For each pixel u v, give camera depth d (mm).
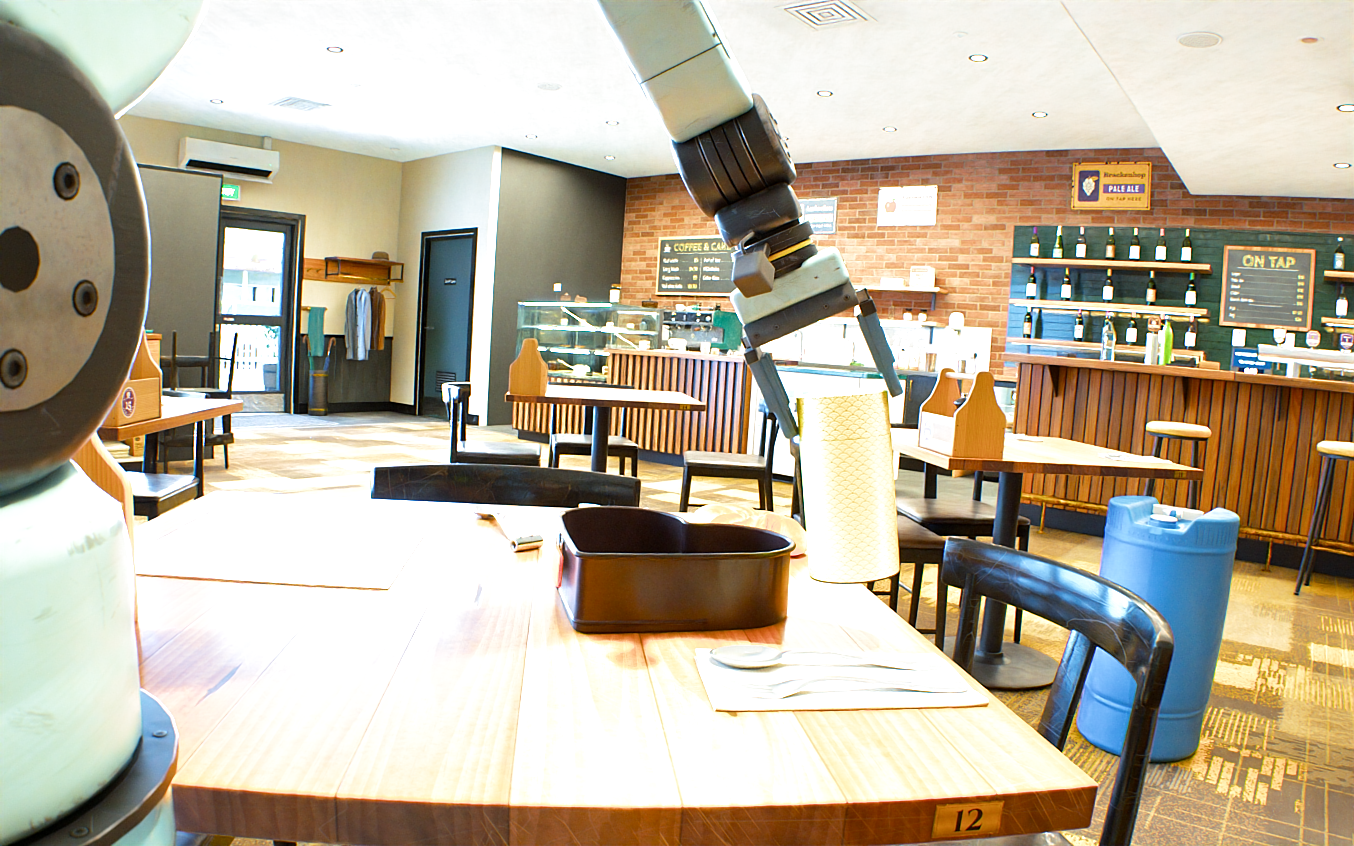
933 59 5498
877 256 8657
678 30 607
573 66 6250
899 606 3519
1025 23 4669
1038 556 1120
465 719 555
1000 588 1161
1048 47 4995
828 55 5641
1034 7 4421
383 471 1528
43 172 213
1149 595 2078
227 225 8685
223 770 452
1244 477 4646
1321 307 6137
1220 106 4420
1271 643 3125
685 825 468
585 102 7256
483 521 1162
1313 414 4402
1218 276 6644
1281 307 6321
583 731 552
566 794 469
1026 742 560
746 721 583
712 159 672
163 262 5584
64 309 228
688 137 674
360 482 5550
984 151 7853
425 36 5629
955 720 596
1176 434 4245
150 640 629
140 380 1971
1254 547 4630
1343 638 3186
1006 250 7818
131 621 265
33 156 208
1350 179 5396
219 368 8842
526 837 458
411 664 641
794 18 5001
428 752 504
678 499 5707
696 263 10052
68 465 247
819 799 479
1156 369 4661
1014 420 5535
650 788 483
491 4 5025
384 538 1018
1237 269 6523
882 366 716
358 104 7465
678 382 7138
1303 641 3149
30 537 206
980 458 2319
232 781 442
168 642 629
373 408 10296
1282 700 2526
